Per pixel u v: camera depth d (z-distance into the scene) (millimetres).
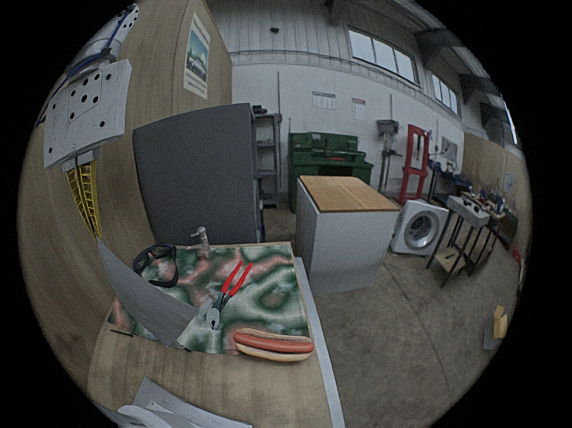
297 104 2382
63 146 51
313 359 220
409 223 1491
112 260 139
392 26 1116
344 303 1255
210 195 515
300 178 1595
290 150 2372
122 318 237
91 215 114
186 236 576
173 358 199
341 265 1205
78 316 125
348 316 1136
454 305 844
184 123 401
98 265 251
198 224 558
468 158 2522
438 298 1015
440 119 2317
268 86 2201
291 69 2058
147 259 411
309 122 2540
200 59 773
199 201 520
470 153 2360
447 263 1135
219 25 1413
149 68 331
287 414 127
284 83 2188
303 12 1321
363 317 1101
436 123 2394
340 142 2643
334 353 876
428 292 1127
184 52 530
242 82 2128
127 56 179
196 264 436
